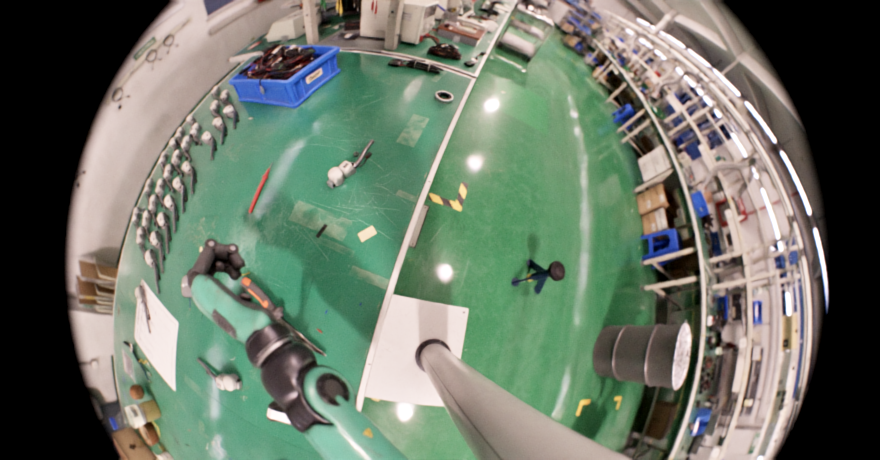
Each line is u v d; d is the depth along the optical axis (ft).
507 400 0.927
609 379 4.678
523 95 6.241
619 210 6.191
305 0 0.834
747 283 2.018
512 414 0.777
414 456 3.198
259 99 1.234
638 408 4.869
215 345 0.876
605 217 5.813
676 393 5.894
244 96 1.162
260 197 1.174
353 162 1.404
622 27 6.554
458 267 4.222
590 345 4.684
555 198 5.302
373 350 1.198
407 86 1.698
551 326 4.481
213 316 0.467
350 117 1.476
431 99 1.719
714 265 4.172
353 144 1.433
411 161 1.516
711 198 4.020
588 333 4.731
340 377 0.666
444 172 4.595
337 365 1.123
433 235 4.230
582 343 4.626
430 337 2.867
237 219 1.095
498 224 4.646
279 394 0.475
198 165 1.004
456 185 4.595
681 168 4.548
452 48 1.891
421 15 1.445
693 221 3.792
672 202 5.840
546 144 5.776
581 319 4.746
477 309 4.143
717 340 3.500
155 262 0.703
